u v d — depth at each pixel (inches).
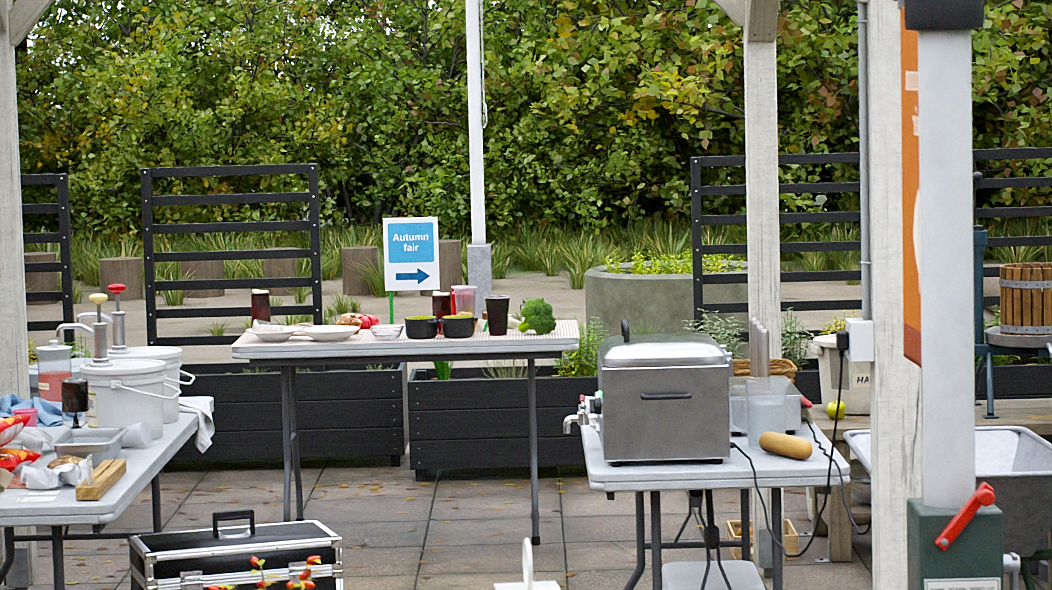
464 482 398.84
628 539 347.29
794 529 333.64
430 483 398.74
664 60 817.94
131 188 853.99
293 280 429.62
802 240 832.87
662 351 229.13
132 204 862.95
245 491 395.81
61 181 410.81
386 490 393.20
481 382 398.49
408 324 343.22
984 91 819.32
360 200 905.63
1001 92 816.25
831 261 784.71
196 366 431.14
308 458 427.97
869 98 201.42
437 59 866.81
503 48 888.11
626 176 848.69
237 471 416.02
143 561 247.15
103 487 221.42
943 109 128.02
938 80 127.96
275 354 340.45
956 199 128.45
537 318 343.40
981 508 129.62
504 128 853.12
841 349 203.04
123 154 832.87
